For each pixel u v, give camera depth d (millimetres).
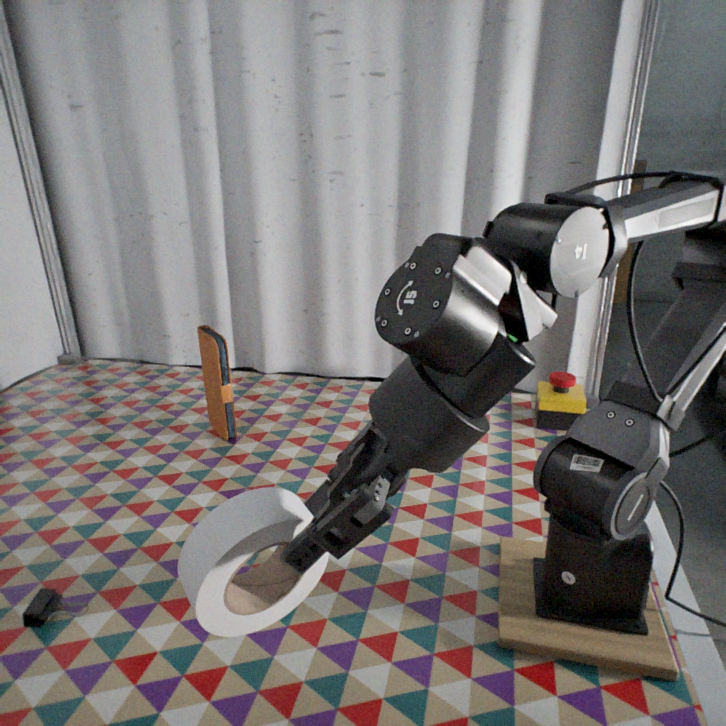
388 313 330
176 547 635
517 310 364
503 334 338
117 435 888
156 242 1084
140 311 1161
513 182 905
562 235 332
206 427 908
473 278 317
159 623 534
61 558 622
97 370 1155
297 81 933
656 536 645
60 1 977
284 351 1116
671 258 4322
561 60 833
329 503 384
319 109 932
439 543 633
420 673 478
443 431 353
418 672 479
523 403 974
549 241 333
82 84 1021
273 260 1048
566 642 492
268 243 1035
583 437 508
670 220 408
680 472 2130
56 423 932
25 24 1000
